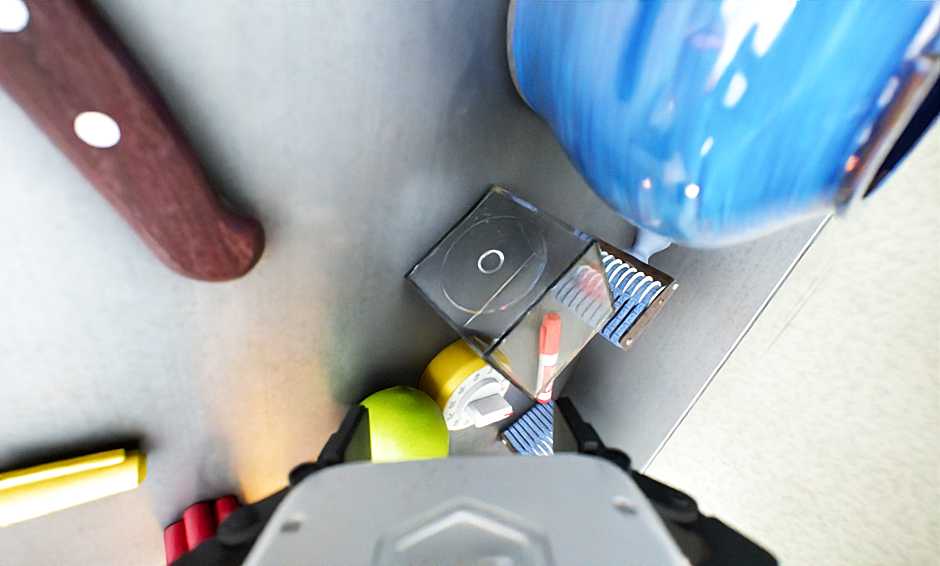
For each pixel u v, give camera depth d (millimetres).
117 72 95
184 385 168
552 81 136
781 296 327
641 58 97
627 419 402
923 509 278
